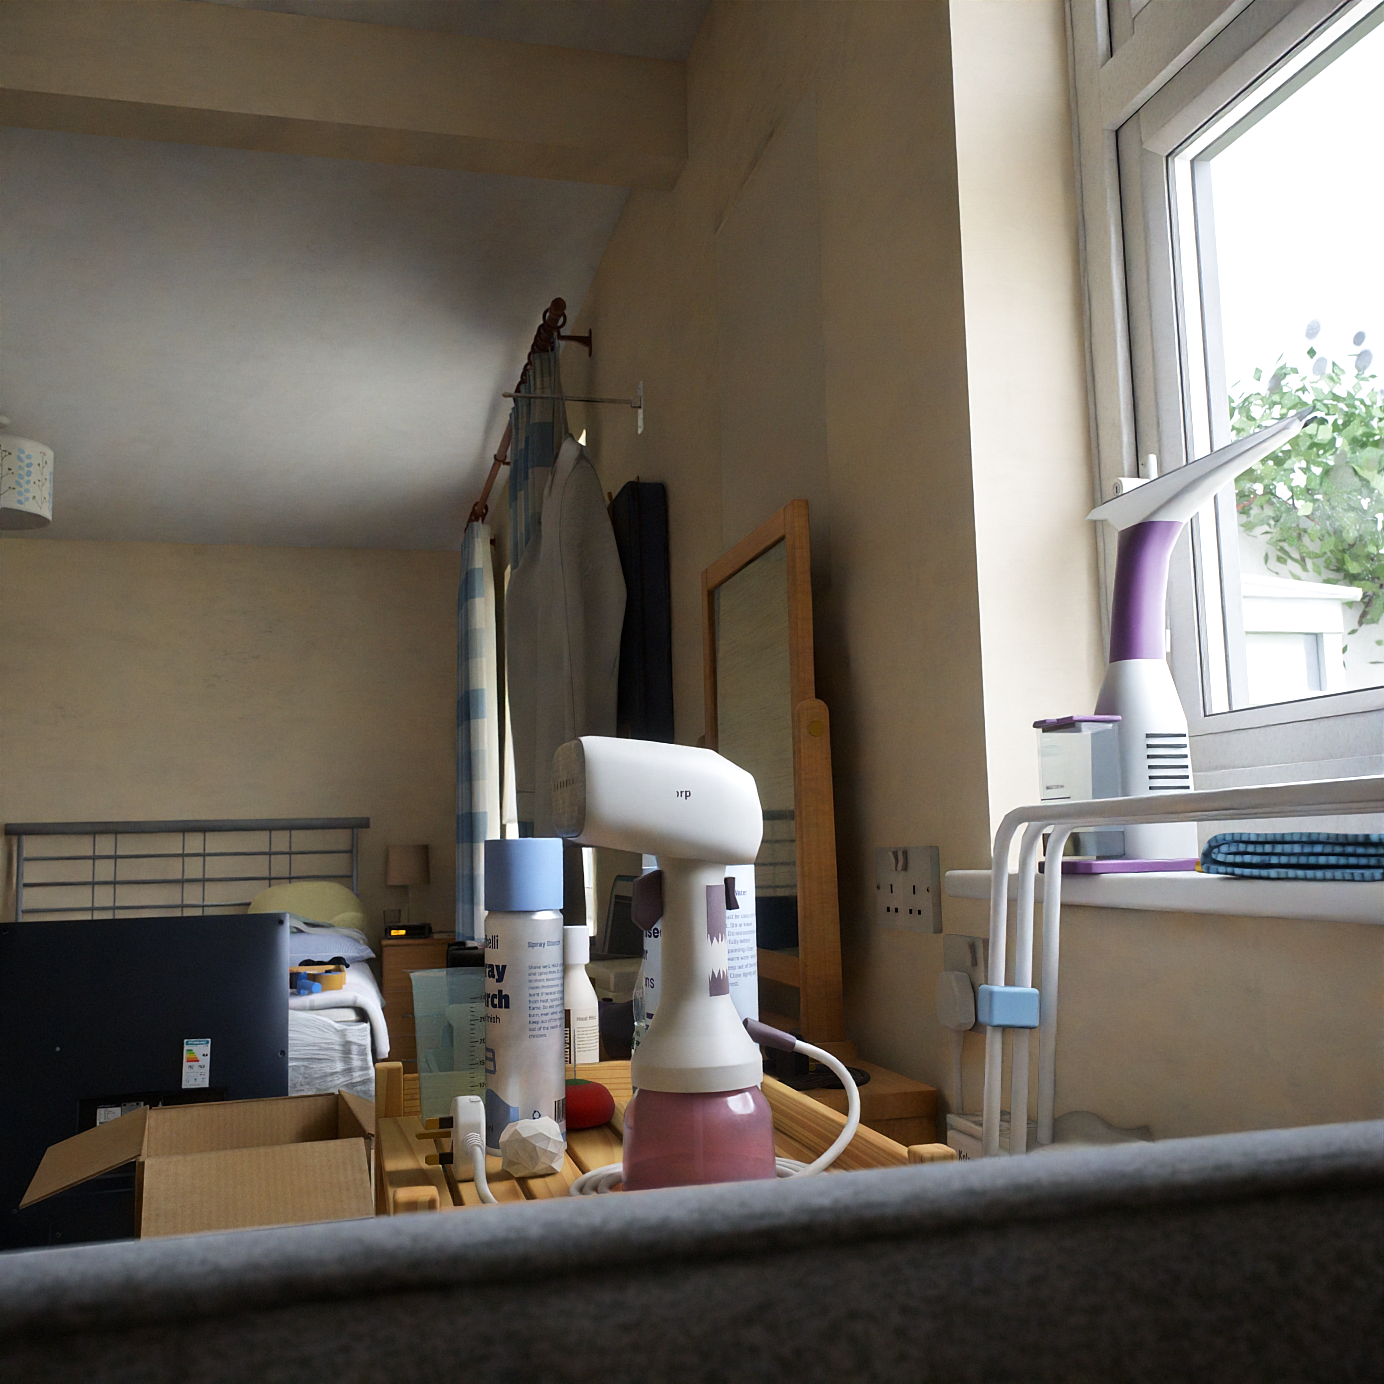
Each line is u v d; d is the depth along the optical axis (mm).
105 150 2656
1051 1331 232
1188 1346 238
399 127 2263
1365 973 792
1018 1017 957
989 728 1265
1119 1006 1043
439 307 3456
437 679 6143
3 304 3372
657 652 2470
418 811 6053
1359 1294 251
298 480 5006
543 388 3312
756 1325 219
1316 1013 832
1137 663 1069
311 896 5620
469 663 4951
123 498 5194
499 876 957
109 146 2641
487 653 4978
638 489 2503
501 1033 944
